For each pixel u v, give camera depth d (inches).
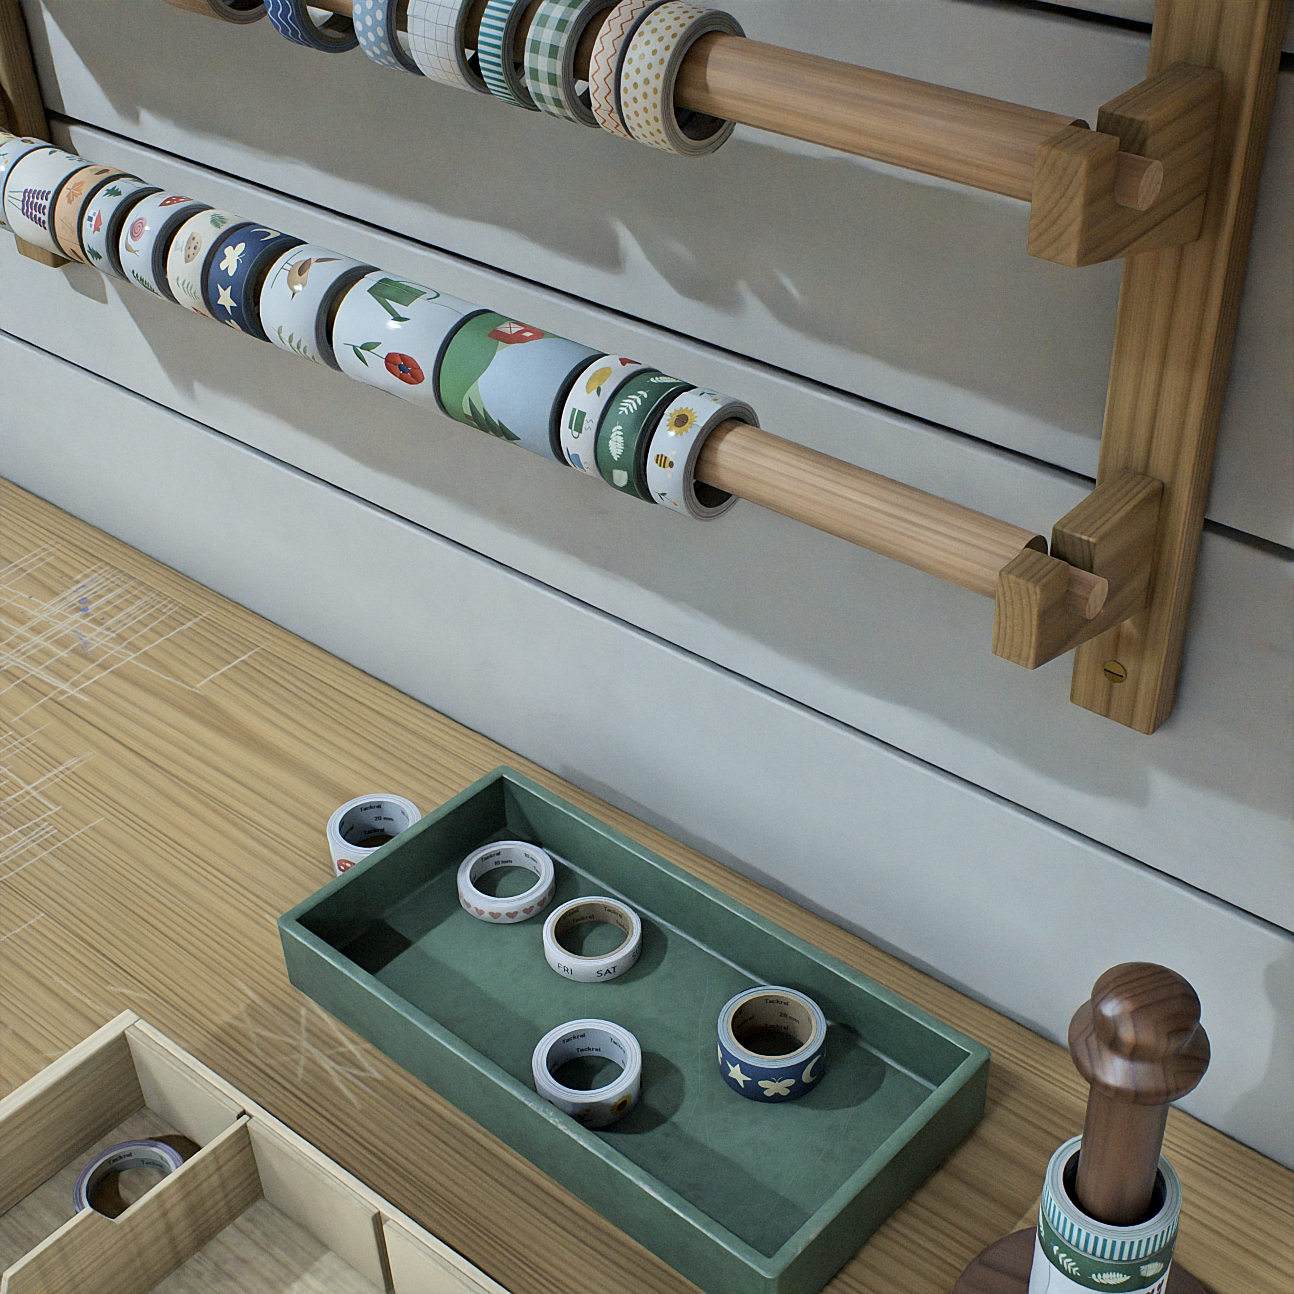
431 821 30.87
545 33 21.04
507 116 26.66
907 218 22.99
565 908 30.22
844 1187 24.82
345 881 29.81
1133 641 23.03
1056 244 17.84
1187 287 20.22
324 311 26.46
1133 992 20.03
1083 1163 21.66
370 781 33.85
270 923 31.06
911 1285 25.20
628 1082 27.08
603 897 30.39
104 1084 26.98
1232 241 19.71
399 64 22.93
